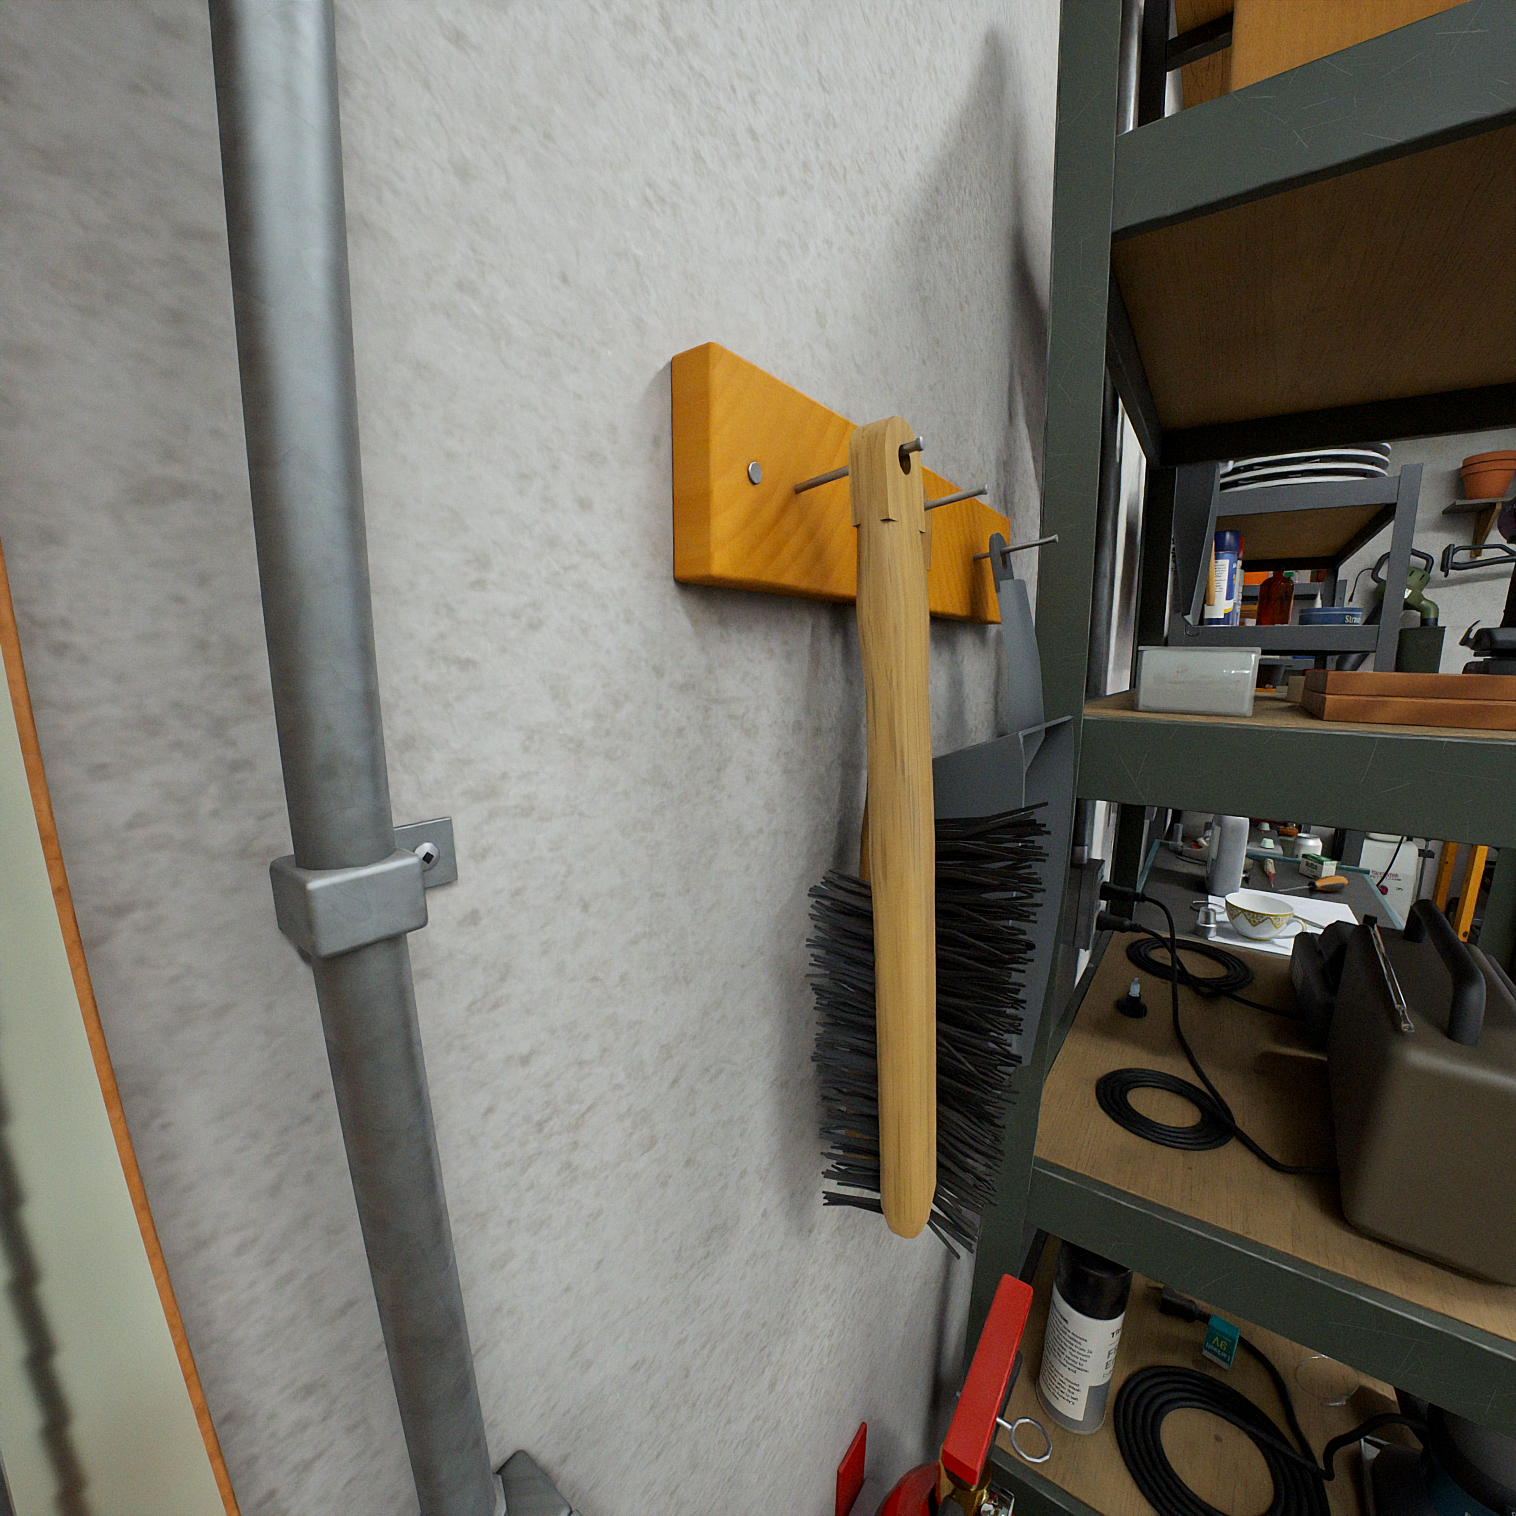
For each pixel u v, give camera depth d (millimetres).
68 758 99
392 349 131
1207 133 337
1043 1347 612
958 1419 386
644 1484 248
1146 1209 453
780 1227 316
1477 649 603
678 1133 241
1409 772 333
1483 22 270
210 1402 123
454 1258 144
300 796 111
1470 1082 366
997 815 282
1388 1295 378
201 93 100
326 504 105
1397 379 642
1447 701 365
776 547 219
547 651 173
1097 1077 608
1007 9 385
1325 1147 503
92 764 101
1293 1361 636
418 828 147
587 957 196
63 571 96
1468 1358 349
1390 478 1298
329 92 97
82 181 91
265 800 123
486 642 158
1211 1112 540
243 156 91
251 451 101
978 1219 683
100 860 103
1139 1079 595
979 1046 259
